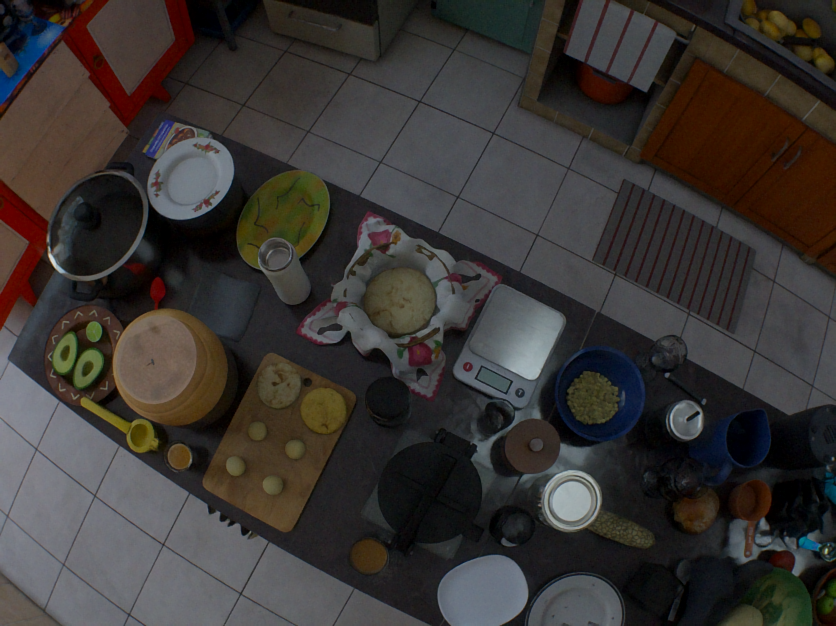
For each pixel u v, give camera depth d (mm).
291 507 1129
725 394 1198
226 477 1143
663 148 2103
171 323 1005
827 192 1758
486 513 1142
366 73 2414
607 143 2290
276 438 1164
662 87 1921
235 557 1920
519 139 2327
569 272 2181
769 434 999
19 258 1869
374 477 1162
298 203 1308
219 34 2426
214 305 1249
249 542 1935
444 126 2342
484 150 2314
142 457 1169
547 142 2325
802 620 975
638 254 2195
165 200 1184
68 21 1525
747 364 2086
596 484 1021
